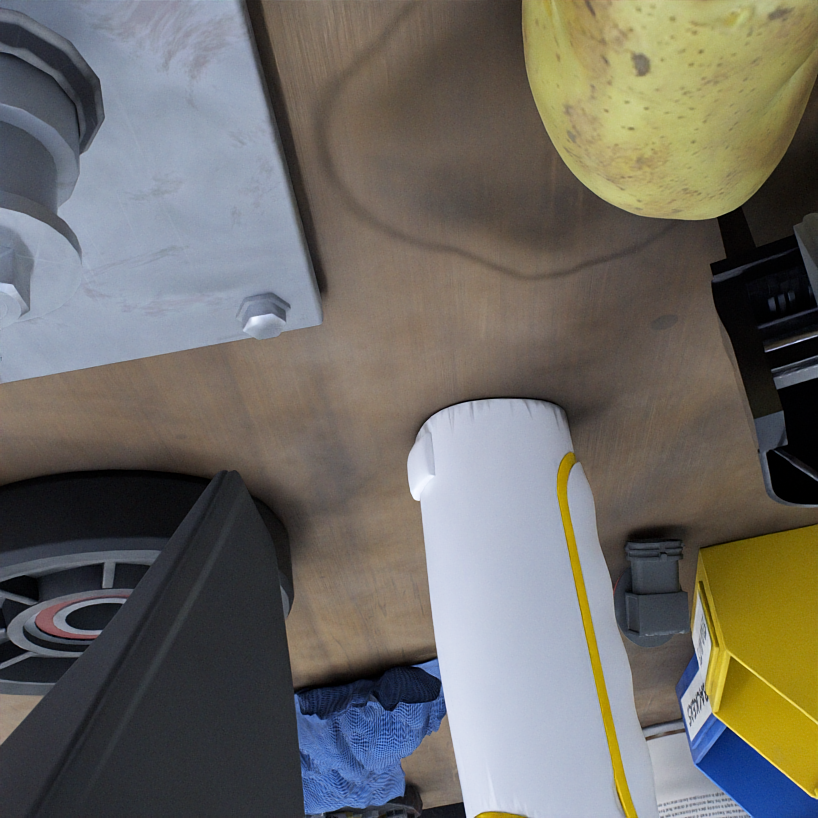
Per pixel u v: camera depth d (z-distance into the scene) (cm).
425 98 24.1
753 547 49.4
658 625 46.6
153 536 35.1
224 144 23.1
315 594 47.7
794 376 26.5
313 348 31.6
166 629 12.2
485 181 26.7
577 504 34.9
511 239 28.7
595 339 33.5
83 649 42.3
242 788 12.7
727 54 17.0
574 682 32.1
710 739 63.2
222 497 14.1
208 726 12.4
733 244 27.0
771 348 26.5
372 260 28.6
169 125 22.5
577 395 36.3
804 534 49.2
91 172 23.3
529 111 24.9
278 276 27.1
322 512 40.9
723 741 68.3
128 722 11.2
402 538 44.1
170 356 30.9
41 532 34.5
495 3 22.2
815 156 27.9
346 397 34.2
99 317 27.4
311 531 42.2
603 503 44.1
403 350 32.4
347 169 25.6
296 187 25.8
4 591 36.6
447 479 34.6
